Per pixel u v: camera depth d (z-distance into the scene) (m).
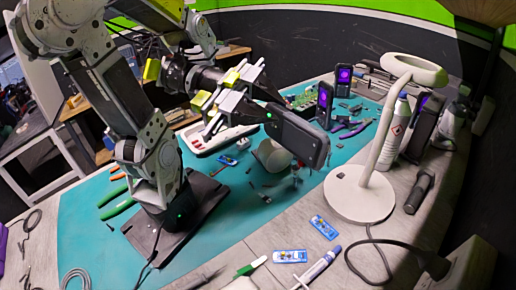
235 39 1.695
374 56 0.987
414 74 0.292
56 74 1.268
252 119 0.307
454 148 0.459
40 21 0.088
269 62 1.745
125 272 0.278
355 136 0.530
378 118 0.595
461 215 0.288
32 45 0.101
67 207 0.384
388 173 0.419
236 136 0.535
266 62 1.777
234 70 0.324
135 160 0.253
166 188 0.316
